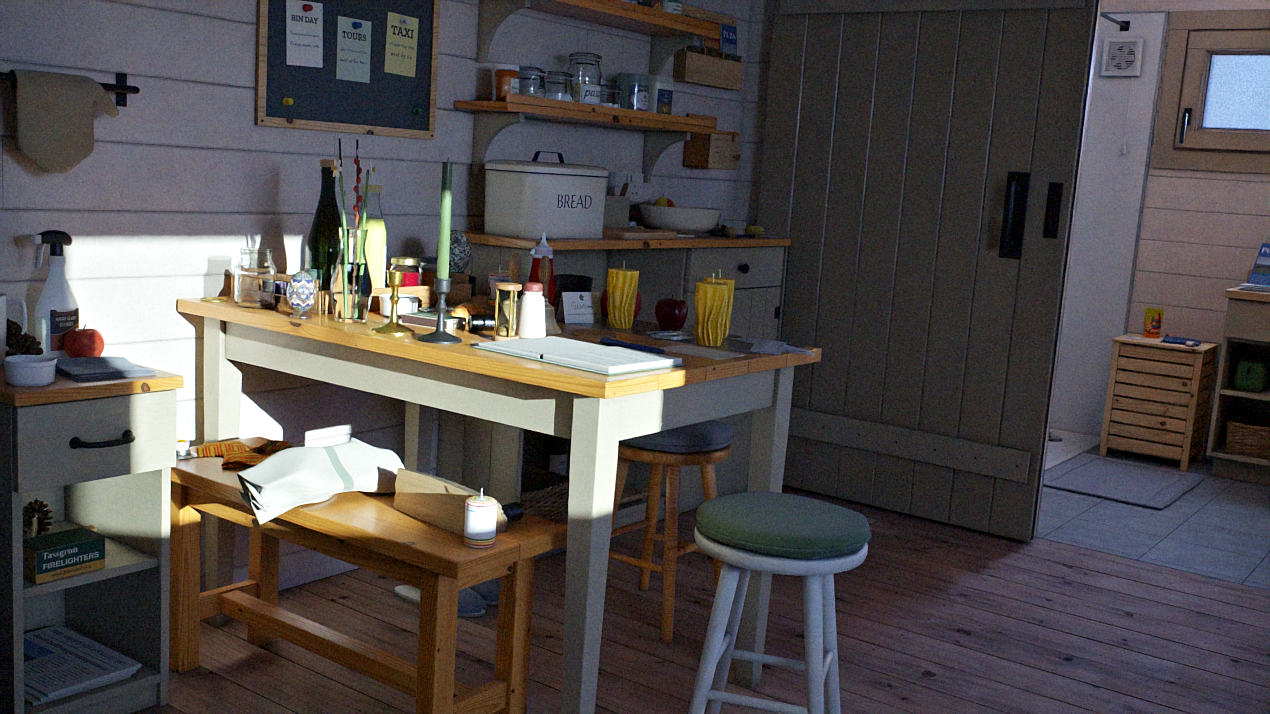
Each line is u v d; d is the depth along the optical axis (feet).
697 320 8.278
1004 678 9.258
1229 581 12.061
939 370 13.264
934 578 11.533
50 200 8.059
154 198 8.657
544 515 11.313
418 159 10.605
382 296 8.632
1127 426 17.365
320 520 7.192
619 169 12.893
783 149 14.169
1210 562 12.657
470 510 6.764
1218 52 17.291
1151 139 17.949
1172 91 17.700
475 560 6.634
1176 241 17.899
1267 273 16.746
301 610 9.675
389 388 7.858
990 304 12.863
